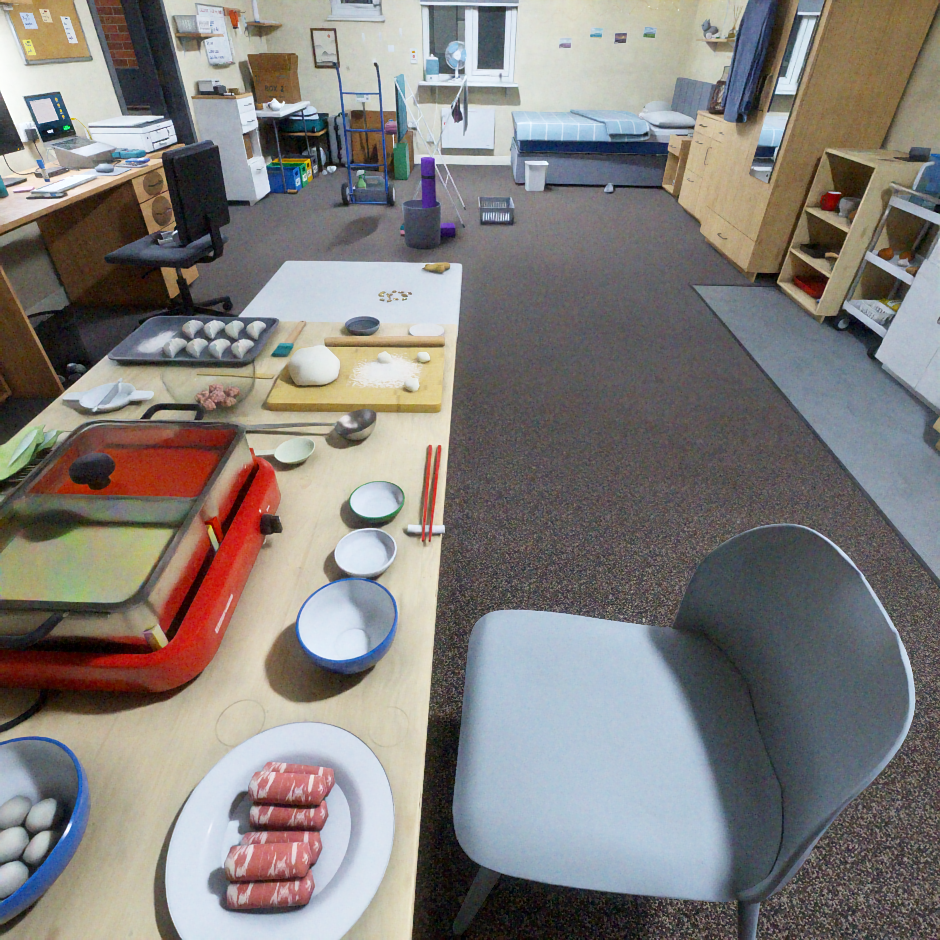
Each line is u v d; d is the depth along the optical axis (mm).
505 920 1023
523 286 3630
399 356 1199
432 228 4156
